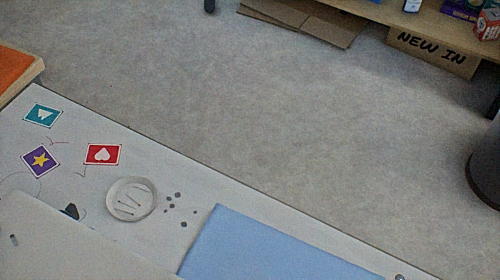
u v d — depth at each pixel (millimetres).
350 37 2284
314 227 869
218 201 898
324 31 2305
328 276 810
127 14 2384
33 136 980
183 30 2321
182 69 2165
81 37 2280
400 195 1794
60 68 2157
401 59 2225
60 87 2089
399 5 2137
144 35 2295
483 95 2100
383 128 1982
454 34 2028
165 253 835
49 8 2402
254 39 2291
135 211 879
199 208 888
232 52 2235
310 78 2144
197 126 1973
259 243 844
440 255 1655
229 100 2060
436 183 1828
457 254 1658
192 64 2185
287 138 1944
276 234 853
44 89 1057
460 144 1939
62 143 971
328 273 812
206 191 910
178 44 2262
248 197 904
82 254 522
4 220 545
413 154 1906
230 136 1945
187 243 847
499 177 1689
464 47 1981
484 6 2032
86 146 968
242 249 837
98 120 1008
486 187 1754
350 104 2057
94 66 2167
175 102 2048
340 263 823
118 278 507
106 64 2176
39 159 945
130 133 989
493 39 2003
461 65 2126
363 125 1990
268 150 1907
